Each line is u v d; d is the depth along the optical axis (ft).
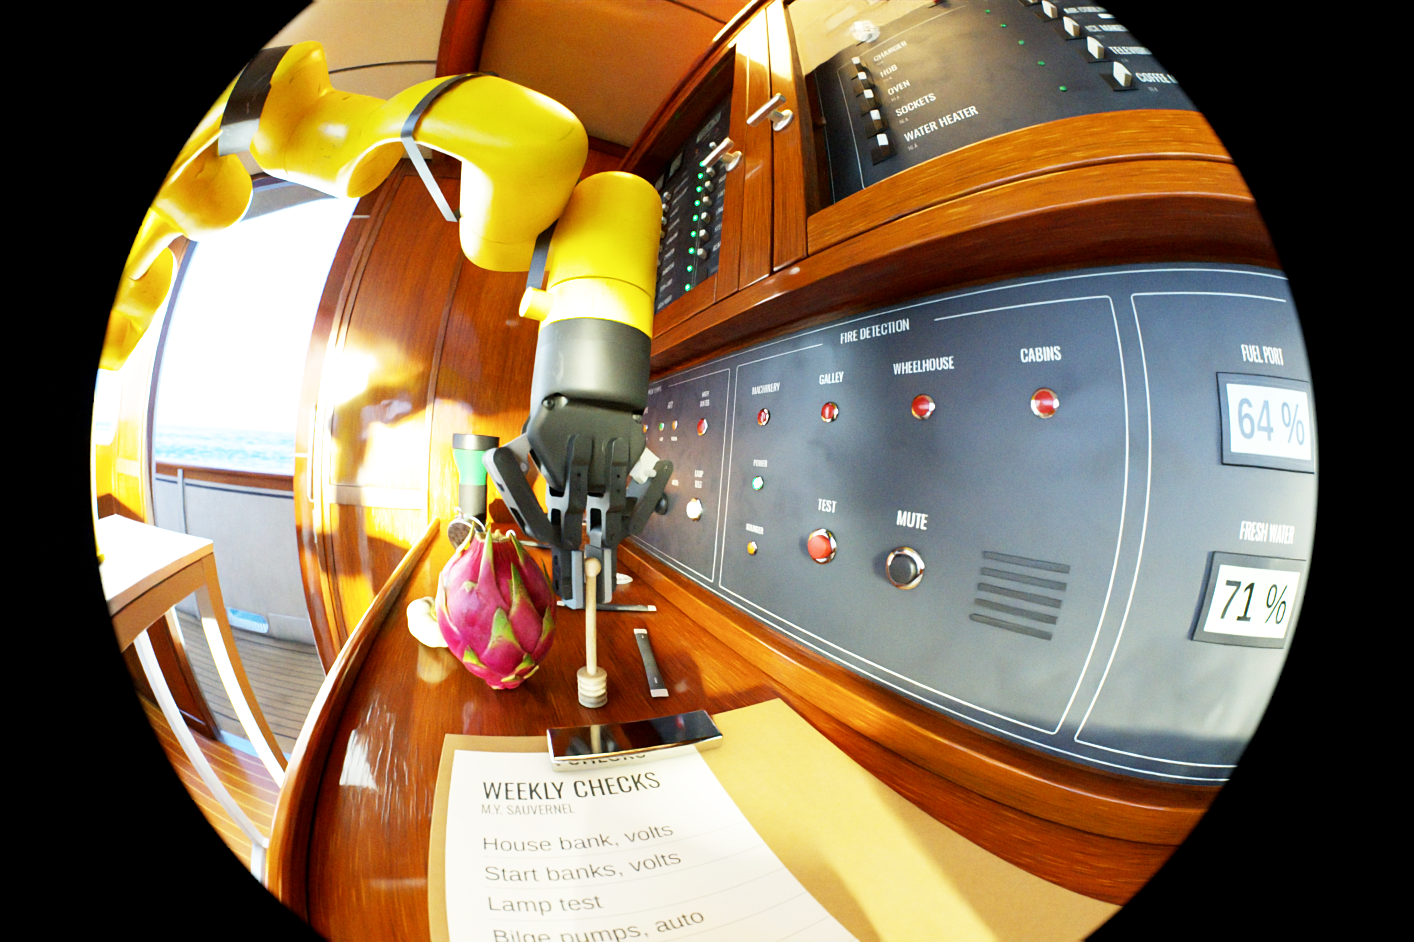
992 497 0.522
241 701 0.457
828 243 0.675
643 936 0.168
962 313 0.567
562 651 0.929
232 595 2.291
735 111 1.008
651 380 1.866
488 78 0.337
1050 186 0.264
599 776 0.474
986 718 0.443
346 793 0.219
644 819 0.390
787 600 0.942
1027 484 0.466
